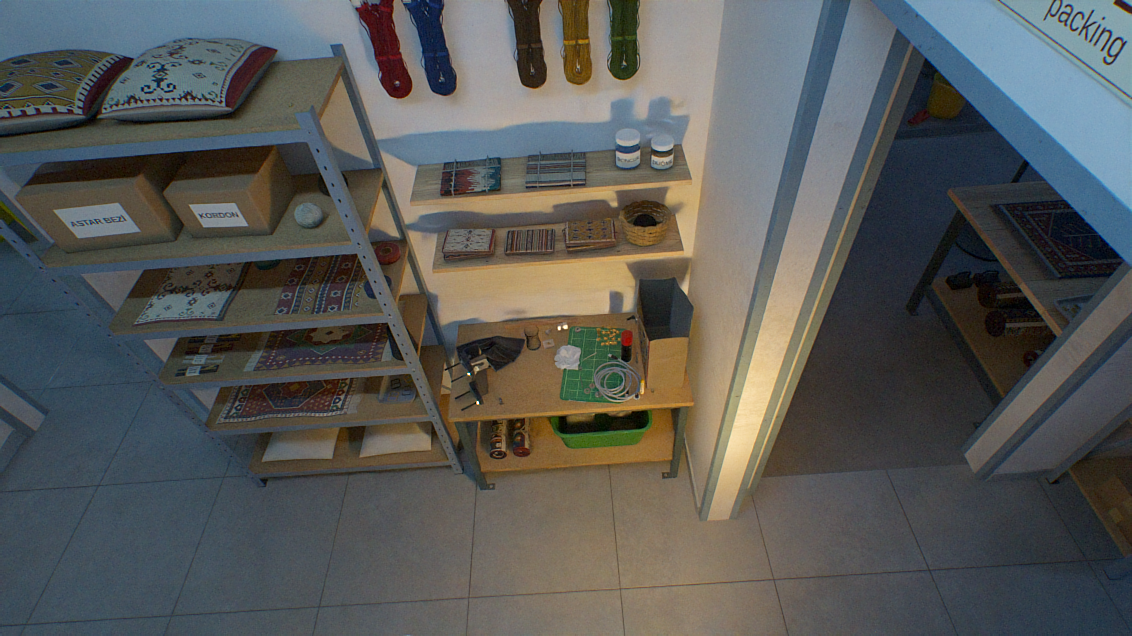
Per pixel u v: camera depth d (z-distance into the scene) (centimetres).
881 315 314.0
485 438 262.1
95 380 320.6
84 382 320.2
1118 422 213.5
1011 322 263.1
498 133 181.4
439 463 261.2
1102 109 48.0
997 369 261.1
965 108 438.6
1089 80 49.0
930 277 295.3
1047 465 242.8
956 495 247.2
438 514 256.9
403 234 209.2
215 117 142.9
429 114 175.8
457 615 229.1
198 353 218.3
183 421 298.7
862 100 107.1
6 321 356.3
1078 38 49.2
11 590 247.3
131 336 190.8
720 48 161.9
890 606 221.0
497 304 238.6
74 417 304.9
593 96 173.5
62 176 159.8
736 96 150.1
